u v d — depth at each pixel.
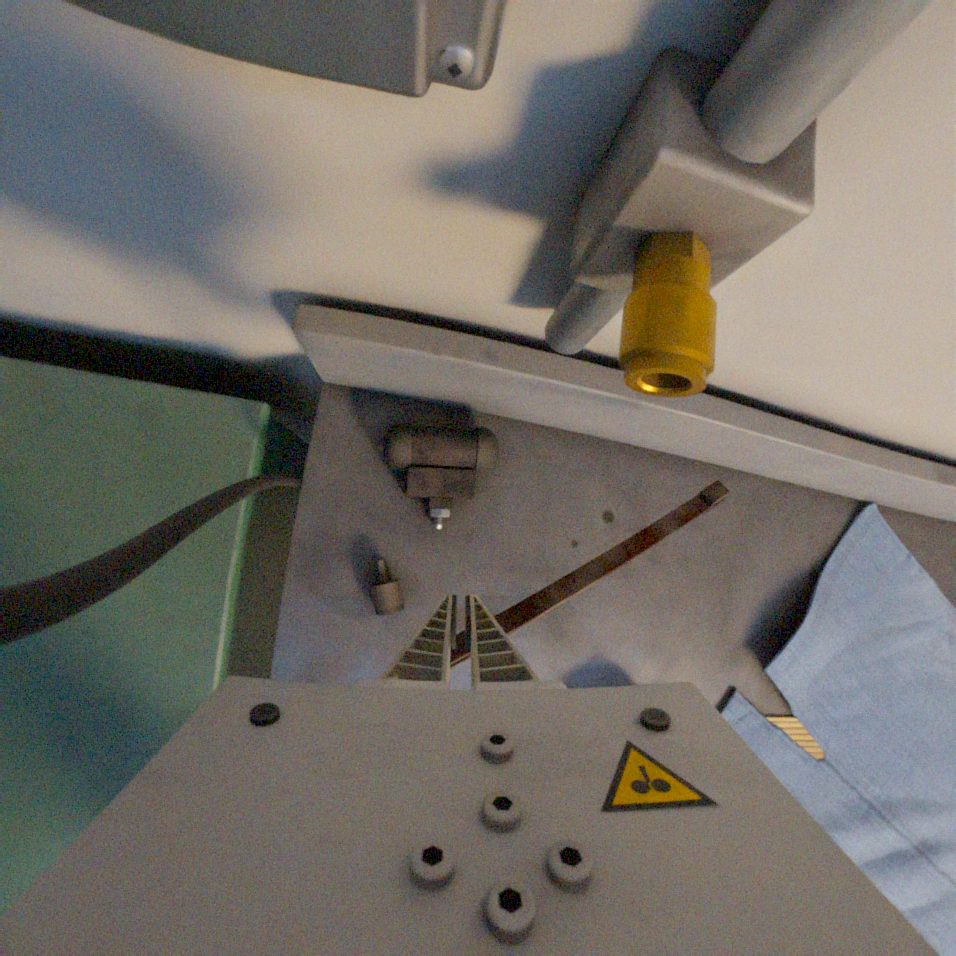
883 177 0.109
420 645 0.147
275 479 0.242
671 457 0.370
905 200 0.114
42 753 0.284
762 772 0.067
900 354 0.189
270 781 0.064
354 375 0.306
